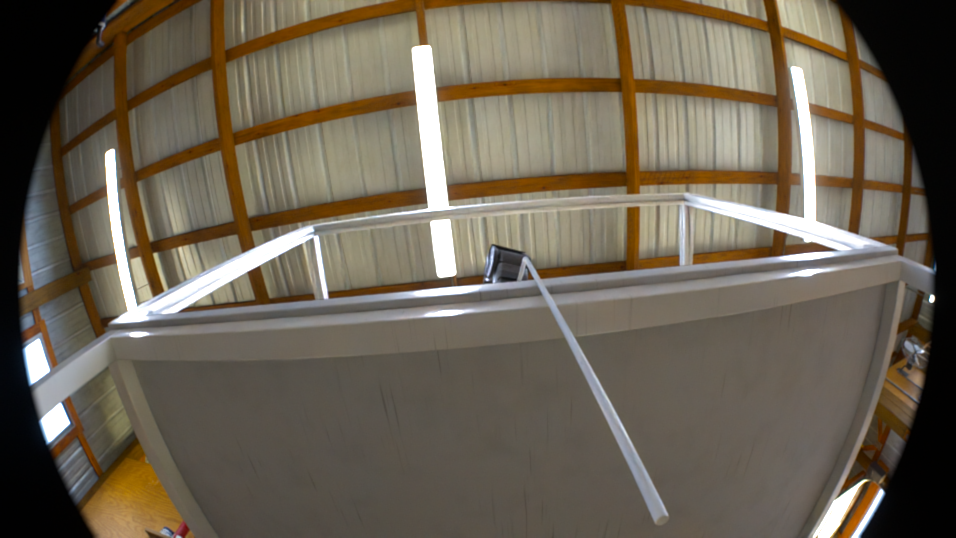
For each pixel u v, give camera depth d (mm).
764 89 2200
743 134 2346
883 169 2376
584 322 445
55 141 1931
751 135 2346
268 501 569
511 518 571
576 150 2421
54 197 2069
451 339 448
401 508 564
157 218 2462
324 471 545
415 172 2452
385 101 2235
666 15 2039
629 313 443
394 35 2108
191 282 723
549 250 2671
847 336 506
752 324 492
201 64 2013
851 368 525
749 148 2385
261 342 448
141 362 501
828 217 2586
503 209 1468
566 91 2235
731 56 2137
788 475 586
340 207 2480
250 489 563
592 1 1996
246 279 2694
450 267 2187
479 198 2548
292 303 500
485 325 444
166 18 1805
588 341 492
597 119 2342
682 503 580
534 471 545
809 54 2032
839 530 3904
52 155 1930
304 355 452
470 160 2434
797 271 452
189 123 2211
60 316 2181
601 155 2433
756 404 529
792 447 564
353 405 513
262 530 593
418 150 2400
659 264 2685
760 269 471
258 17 1965
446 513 566
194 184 2388
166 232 2515
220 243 2589
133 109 2098
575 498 562
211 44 1853
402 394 509
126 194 2187
